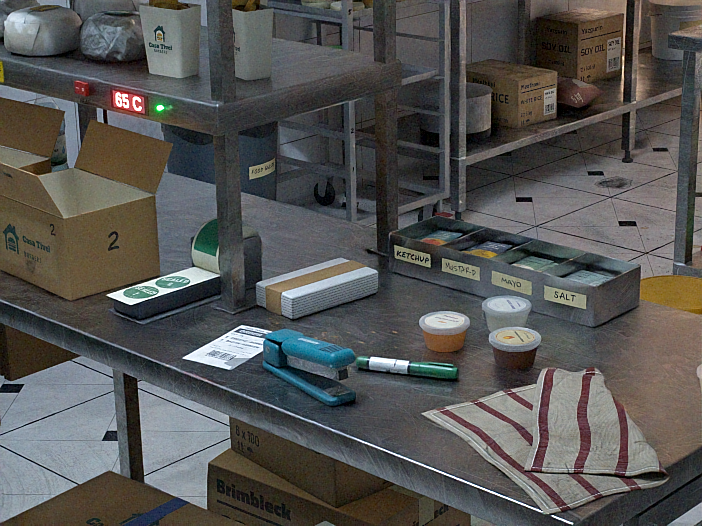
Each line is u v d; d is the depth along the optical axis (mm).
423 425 1849
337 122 5789
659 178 5982
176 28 2243
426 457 1770
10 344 2934
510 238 2333
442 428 1840
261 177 4895
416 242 2309
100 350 2137
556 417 1852
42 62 2396
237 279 2209
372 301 2243
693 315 2165
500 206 5688
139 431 3123
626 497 1684
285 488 3001
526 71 5865
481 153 5485
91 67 2354
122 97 2245
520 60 6429
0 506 3594
